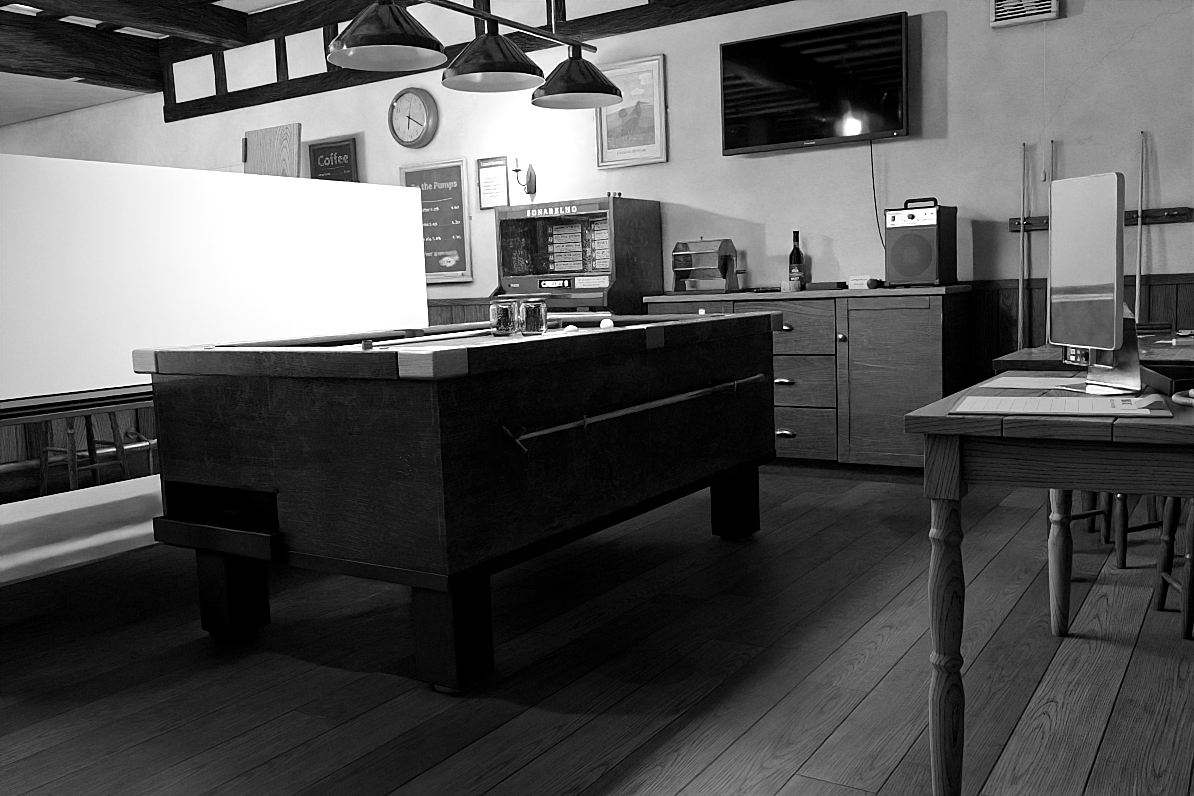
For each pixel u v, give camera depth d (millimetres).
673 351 3212
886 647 2689
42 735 2348
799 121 5147
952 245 4669
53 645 2968
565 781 2031
